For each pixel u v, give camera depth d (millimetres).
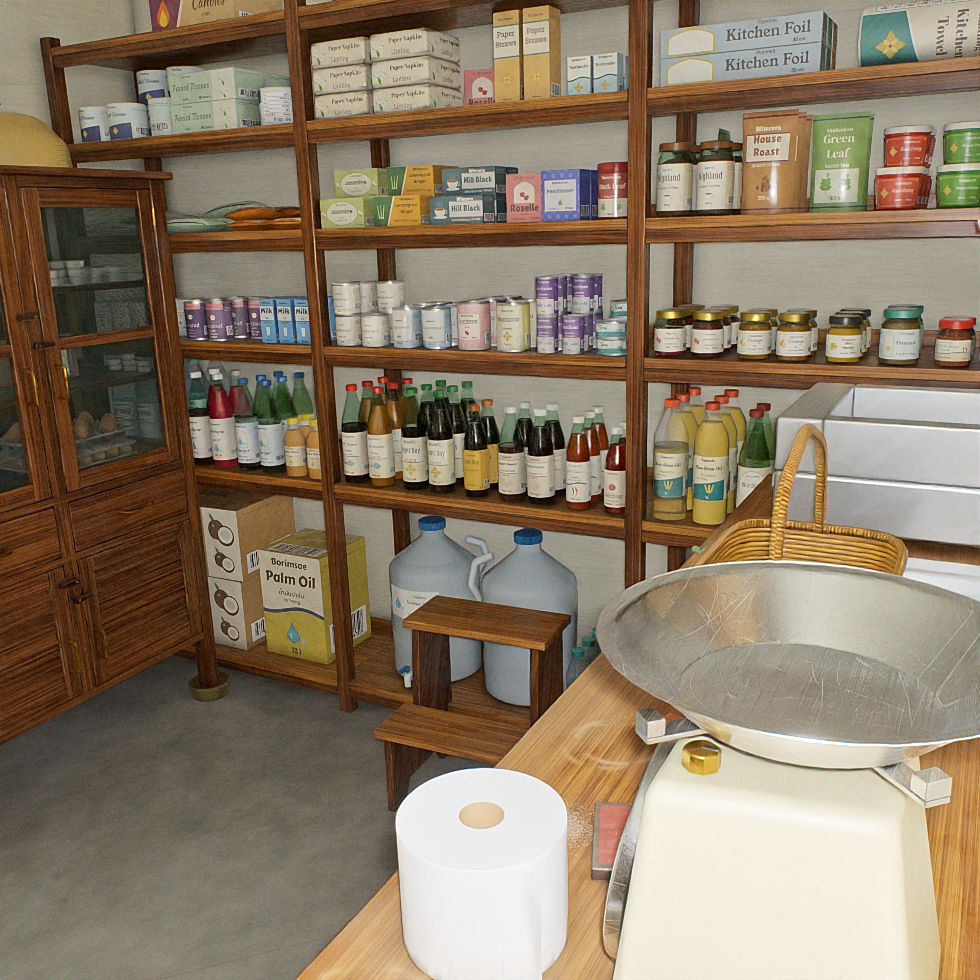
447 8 2153
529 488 2379
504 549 2885
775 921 548
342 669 2794
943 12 1711
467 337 2350
